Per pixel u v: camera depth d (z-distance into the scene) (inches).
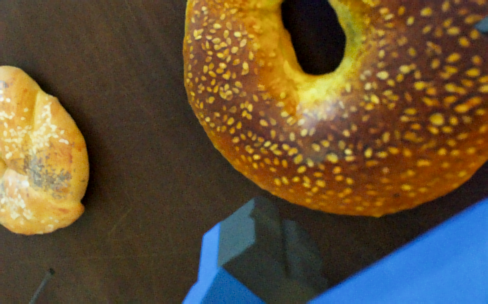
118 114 8.63
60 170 8.93
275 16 6.06
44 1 8.93
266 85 5.86
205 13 6.12
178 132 7.96
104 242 9.83
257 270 3.46
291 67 6.12
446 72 4.54
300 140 5.65
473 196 5.69
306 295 3.42
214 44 6.09
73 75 9.02
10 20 9.63
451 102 4.58
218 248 3.75
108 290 10.19
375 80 4.98
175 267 8.86
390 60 4.84
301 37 6.36
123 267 9.70
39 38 9.28
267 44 5.90
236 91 6.01
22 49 9.66
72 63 8.95
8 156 9.17
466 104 4.52
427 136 4.79
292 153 5.70
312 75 6.41
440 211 5.95
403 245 6.33
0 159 10.28
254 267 3.46
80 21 8.55
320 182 5.57
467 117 4.56
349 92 5.25
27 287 12.03
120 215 9.33
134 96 8.30
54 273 11.17
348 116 5.25
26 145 8.99
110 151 9.01
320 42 6.23
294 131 5.70
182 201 8.32
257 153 5.99
